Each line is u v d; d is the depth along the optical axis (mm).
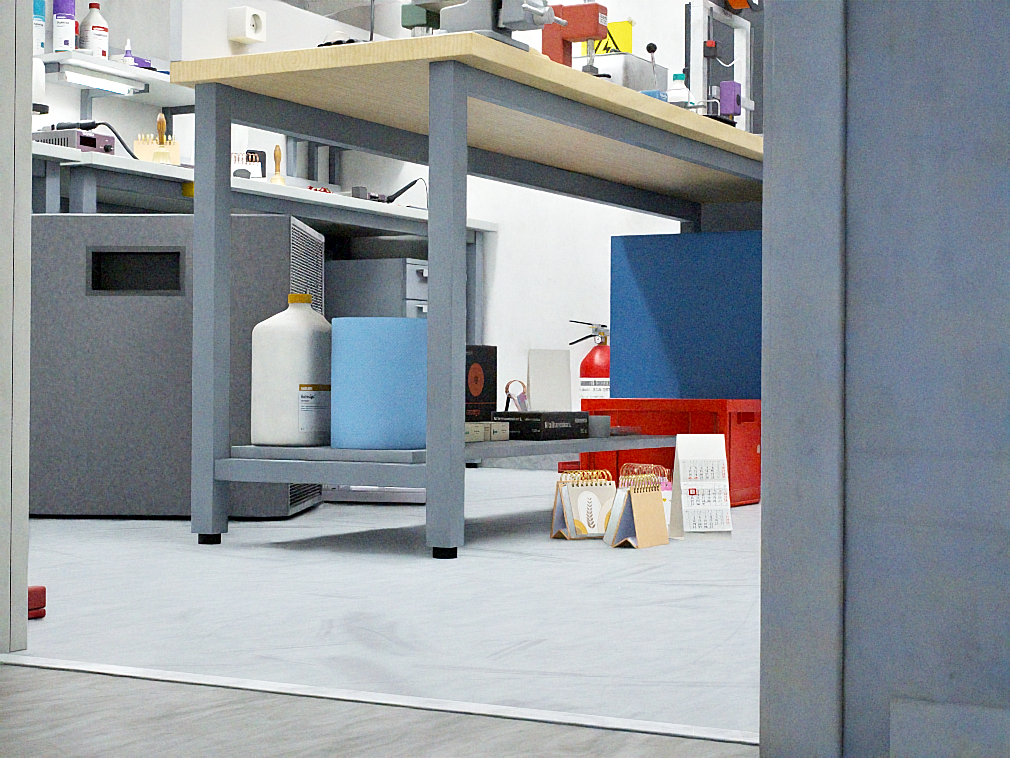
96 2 5704
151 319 3897
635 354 4917
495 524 3859
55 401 3904
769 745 1425
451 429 3067
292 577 2761
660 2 6271
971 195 1364
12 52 1949
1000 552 1351
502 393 6558
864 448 1402
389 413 3231
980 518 1358
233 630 2158
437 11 3629
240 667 1875
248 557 3077
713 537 3490
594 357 6173
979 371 1360
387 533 3602
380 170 6822
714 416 4412
